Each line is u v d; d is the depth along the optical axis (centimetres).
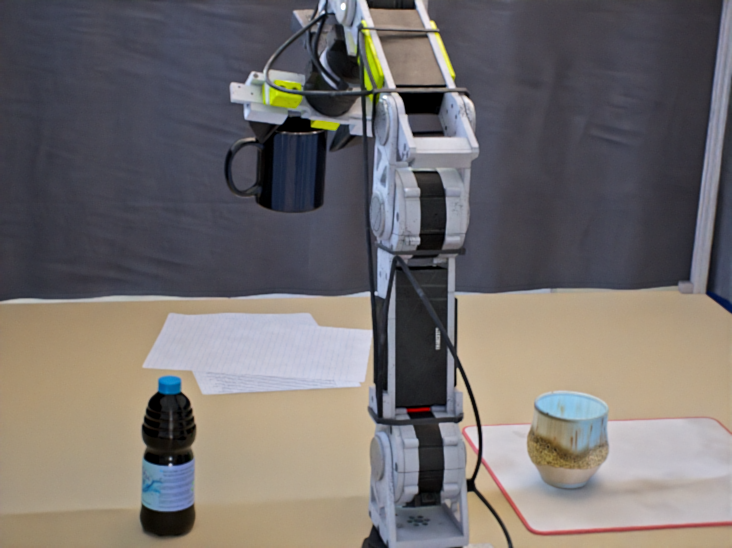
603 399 204.9
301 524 165.9
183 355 212.0
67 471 175.3
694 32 241.0
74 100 223.4
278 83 164.2
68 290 231.6
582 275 250.0
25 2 218.2
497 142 238.5
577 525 168.2
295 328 224.8
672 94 243.0
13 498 168.2
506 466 182.0
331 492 173.7
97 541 159.8
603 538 166.4
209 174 230.8
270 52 227.5
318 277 239.0
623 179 245.7
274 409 195.8
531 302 242.5
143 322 224.2
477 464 140.1
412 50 145.1
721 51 239.6
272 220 235.8
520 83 236.6
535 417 175.9
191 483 161.1
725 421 199.9
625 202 246.8
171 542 160.4
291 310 232.7
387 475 142.4
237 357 212.3
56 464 176.9
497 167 239.6
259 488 173.7
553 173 243.4
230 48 225.6
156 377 204.1
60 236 228.9
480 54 234.5
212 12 223.8
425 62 144.2
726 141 245.4
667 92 242.6
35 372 203.5
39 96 222.5
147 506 160.8
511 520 169.4
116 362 208.5
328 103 165.3
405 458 141.1
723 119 242.6
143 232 232.4
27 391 197.2
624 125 243.1
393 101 138.2
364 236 239.7
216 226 233.3
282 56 228.3
